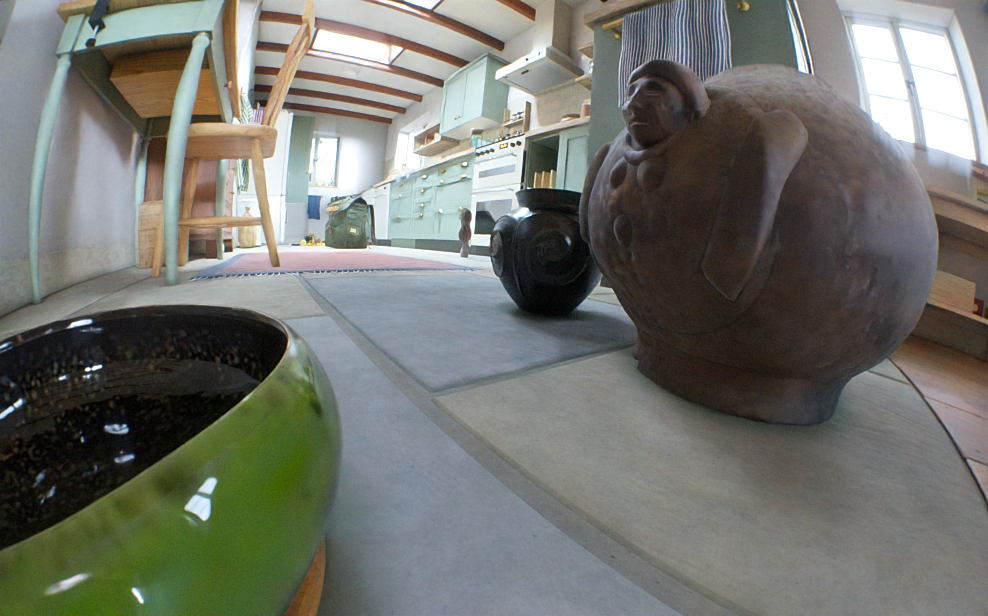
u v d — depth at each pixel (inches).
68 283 17.19
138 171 32.91
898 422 6.67
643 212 6.98
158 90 21.29
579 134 69.88
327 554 3.25
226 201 62.53
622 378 10.15
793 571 2.97
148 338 4.13
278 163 133.65
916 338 31.46
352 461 5.14
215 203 49.63
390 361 10.31
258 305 15.82
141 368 4.07
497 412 7.49
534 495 5.06
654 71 5.67
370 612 2.64
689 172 5.82
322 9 81.46
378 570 3.20
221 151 32.70
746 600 2.76
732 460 5.81
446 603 2.92
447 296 22.65
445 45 118.66
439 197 121.17
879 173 3.72
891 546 2.58
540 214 16.33
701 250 5.97
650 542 3.93
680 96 5.50
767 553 3.41
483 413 7.38
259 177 31.89
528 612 2.90
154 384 4.15
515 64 88.02
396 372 9.50
